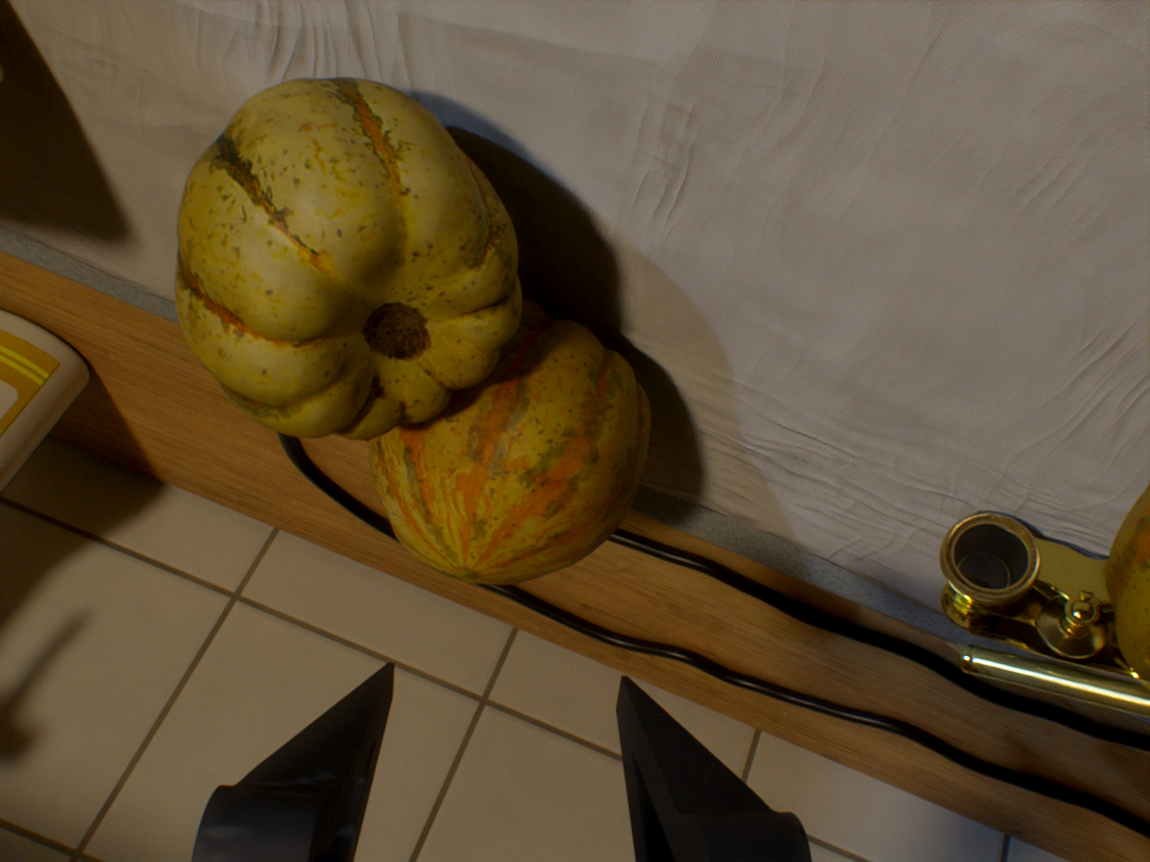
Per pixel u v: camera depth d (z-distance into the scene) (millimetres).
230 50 359
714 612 581
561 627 655
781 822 217
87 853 586
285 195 282
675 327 388
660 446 443
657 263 367
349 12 331
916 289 339
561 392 358
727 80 305
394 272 299
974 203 309
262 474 633
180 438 633
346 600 677
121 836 593
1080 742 557
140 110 395
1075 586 391
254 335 294
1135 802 584
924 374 365
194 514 688
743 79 303
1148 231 298
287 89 304
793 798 664
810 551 463
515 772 644
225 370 301
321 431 316
